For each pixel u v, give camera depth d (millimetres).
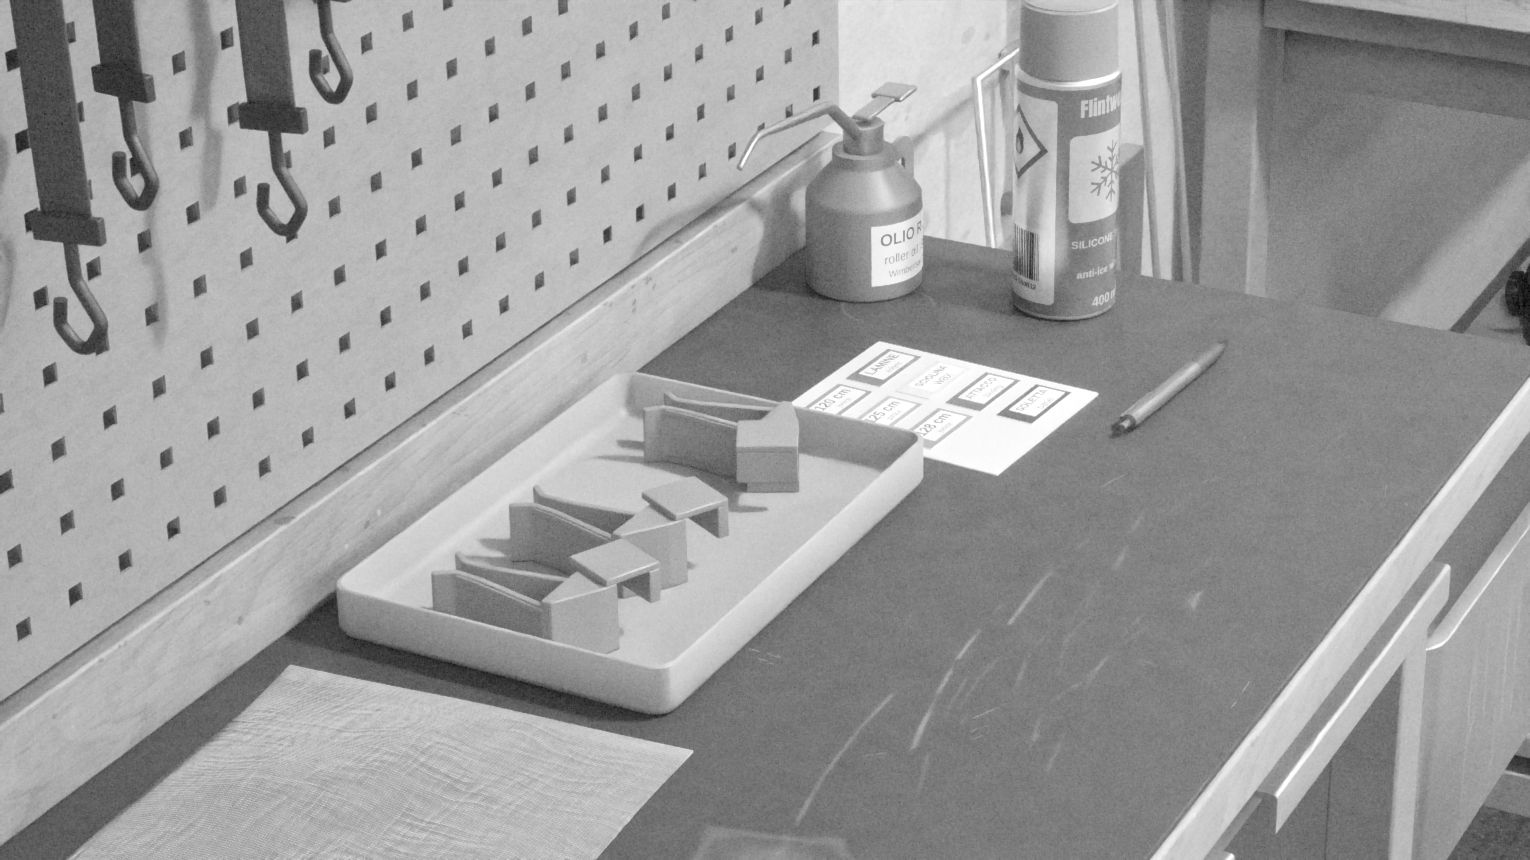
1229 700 1710
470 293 1892
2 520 1565
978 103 2359
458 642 1743
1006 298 2167
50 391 1579
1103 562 1844
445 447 1893
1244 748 1677
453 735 1669
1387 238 3492
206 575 1720
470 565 1774
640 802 1630
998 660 1750
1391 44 2749
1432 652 2305
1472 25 2652
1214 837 1658
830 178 2152
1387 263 3509
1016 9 2532
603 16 1964
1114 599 1806
